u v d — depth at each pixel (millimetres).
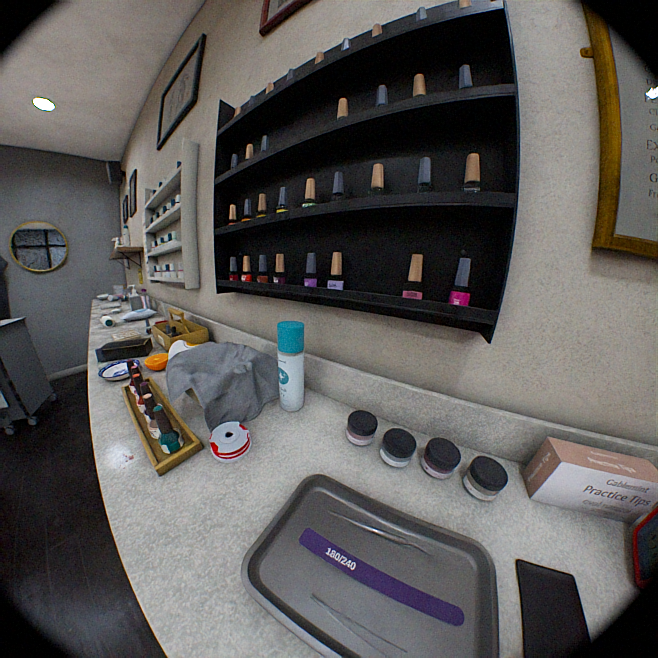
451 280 261
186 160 530
